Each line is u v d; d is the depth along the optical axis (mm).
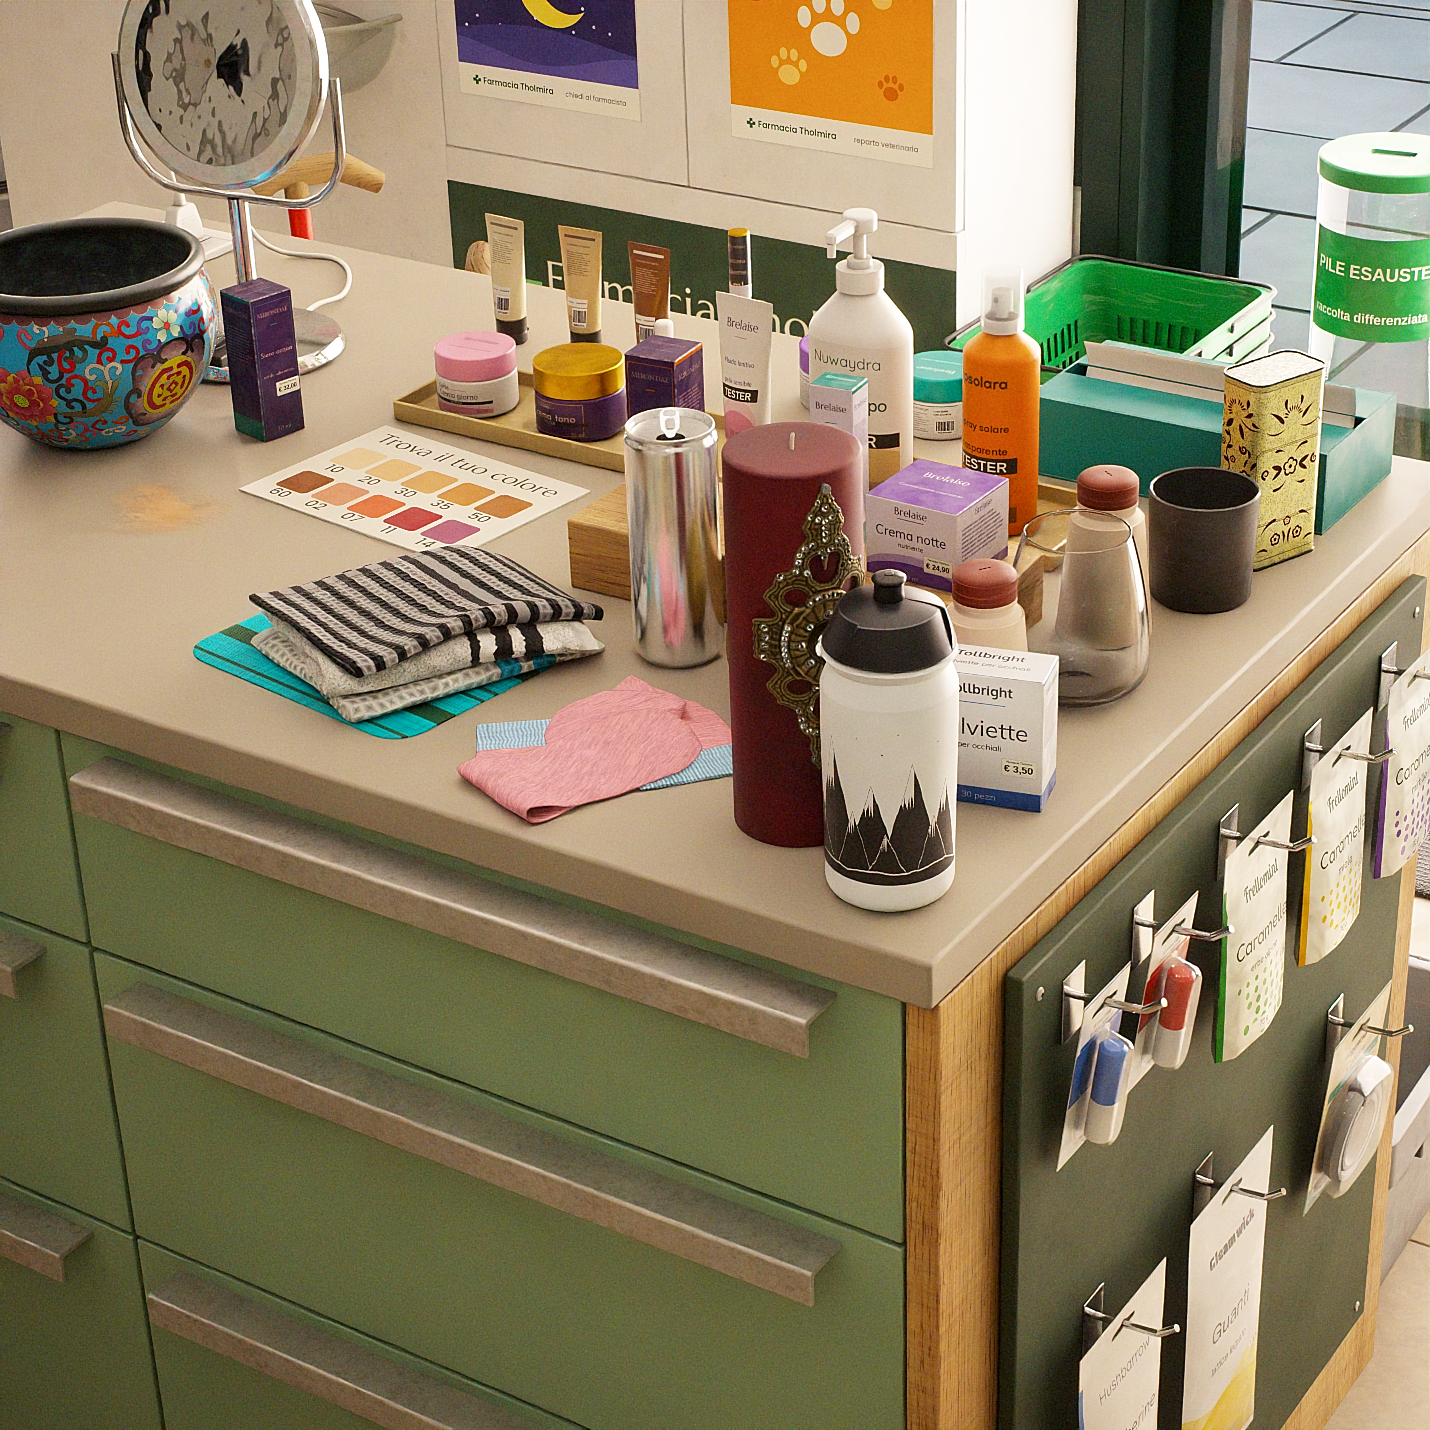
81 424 2196
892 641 1550
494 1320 1927
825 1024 1654
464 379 2250
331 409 2302
